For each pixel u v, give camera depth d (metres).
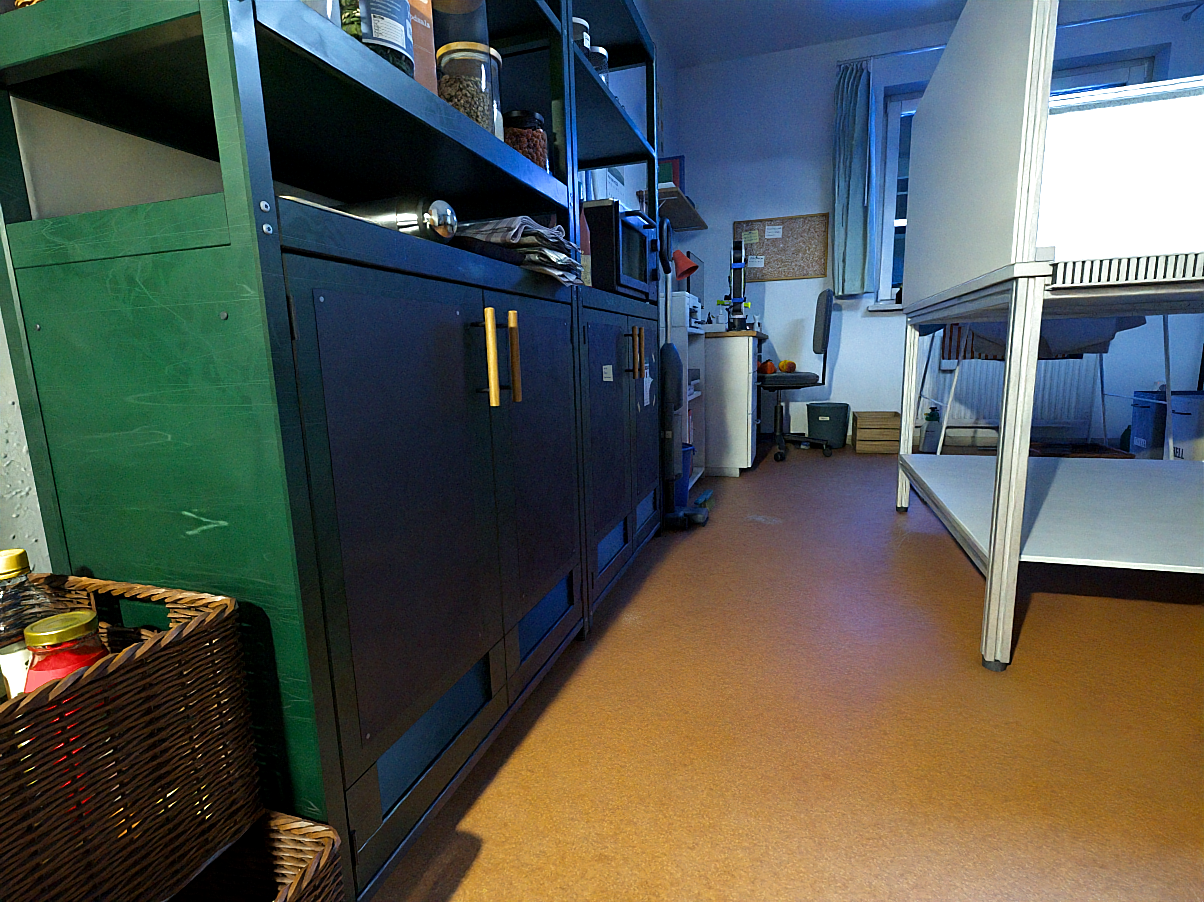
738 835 0.809
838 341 3.945
